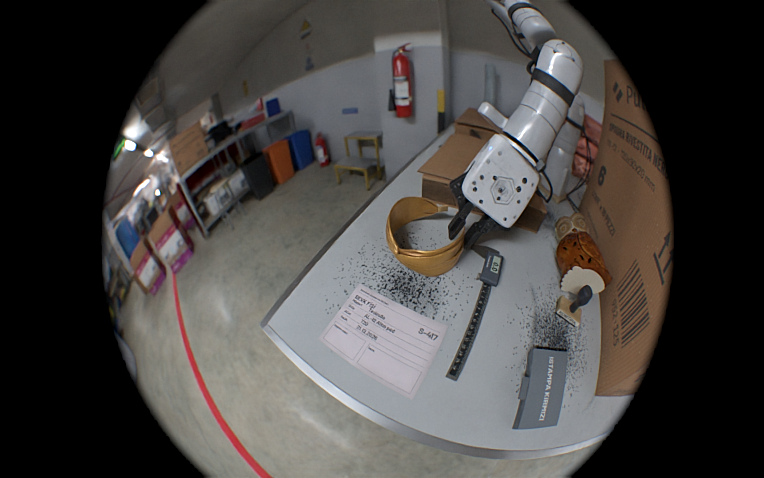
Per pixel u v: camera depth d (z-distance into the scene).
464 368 0.192
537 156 0.174
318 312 0.264
